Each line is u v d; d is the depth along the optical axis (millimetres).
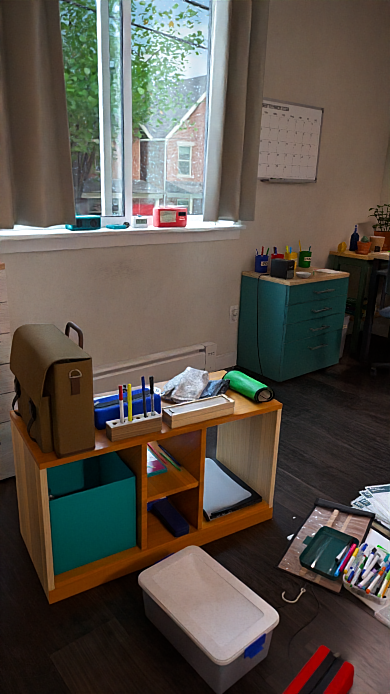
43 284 2337
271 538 1713
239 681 1219
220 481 1868
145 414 1451
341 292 3195
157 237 2659
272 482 1768
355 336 3589
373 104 3544
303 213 3371
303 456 2237
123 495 1481
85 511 1427
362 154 3613
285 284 2873
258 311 3075
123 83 2463
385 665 1273
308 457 2230
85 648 1290
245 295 3137
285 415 2627
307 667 1196
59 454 1298
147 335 2802
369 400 2847
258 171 2999
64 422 1275
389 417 2645
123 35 2397
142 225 2612
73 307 2466
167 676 1225
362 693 1200
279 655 1289
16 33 1910
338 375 3206
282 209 3231
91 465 1743
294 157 3163
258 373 3170
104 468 1719
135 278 2653
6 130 2034
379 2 3306
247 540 1700
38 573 1506
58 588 1418
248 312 3143
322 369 3300
